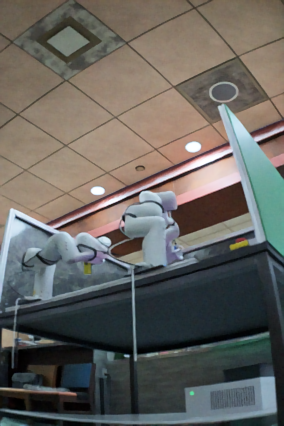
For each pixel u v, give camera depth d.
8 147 3.485
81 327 1.966
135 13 2.267
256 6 2.167
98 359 3.586
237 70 2.755
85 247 1.769
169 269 1.362
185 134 3.437
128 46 2.545
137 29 2.402
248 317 1.915
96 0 2.142
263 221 1.223
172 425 3.484
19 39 2.390
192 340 2.382
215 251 2.756
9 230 2.249
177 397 2.942
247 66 2.711
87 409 3.251
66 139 3.441
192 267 1.292
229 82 2.869
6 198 4.252
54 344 3.711
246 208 3.671
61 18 2.268
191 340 2.380
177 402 2.910
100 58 2.647
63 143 3.499
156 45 2.543
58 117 3.183
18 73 2.699
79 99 3.011
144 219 1.604
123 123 3.301
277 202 1.619
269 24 2.309
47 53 2.556
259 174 1.529
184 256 2.905
